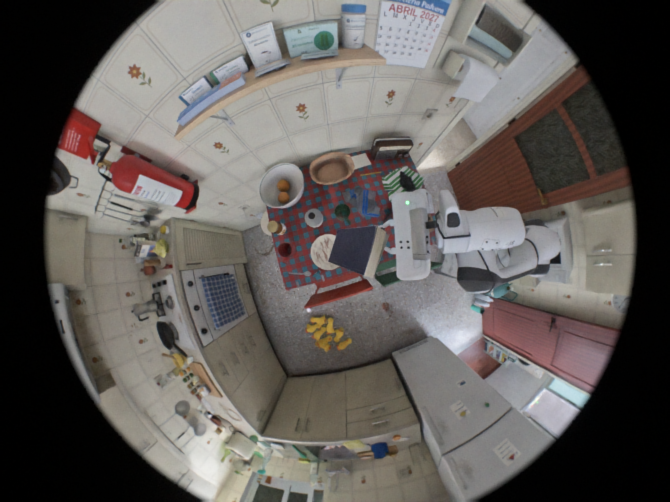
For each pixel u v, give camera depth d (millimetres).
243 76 166
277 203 713
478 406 300
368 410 667
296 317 1394
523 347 577
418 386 699
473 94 279
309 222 653
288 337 1369
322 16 112
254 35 104
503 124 567
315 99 380
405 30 145
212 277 841
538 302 562
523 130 418
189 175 441
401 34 159
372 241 278
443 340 1307
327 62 176
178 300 550
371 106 461
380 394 801
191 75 124
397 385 842
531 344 492
